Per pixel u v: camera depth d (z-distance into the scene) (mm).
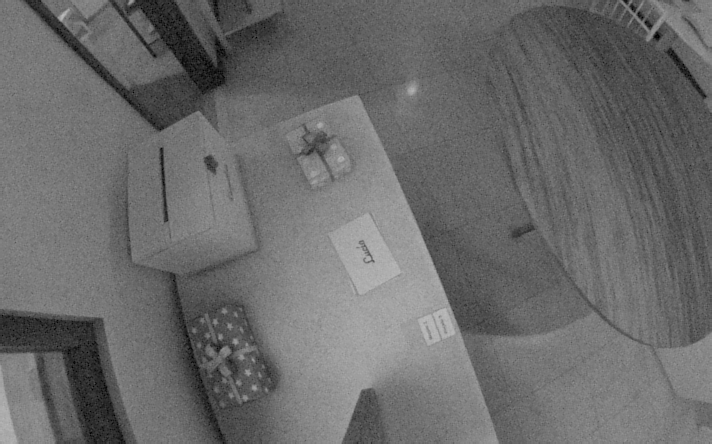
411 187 1489
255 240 666
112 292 447
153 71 1870
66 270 342
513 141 725
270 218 690
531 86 770
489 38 1741
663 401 1086
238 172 698
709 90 1458
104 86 527
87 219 425
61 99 371
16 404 1211
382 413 574
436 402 574
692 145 706
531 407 1191
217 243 547
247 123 1642
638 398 1121
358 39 1768
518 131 732
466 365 590
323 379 598
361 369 600
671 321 572
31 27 259
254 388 533
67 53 379
